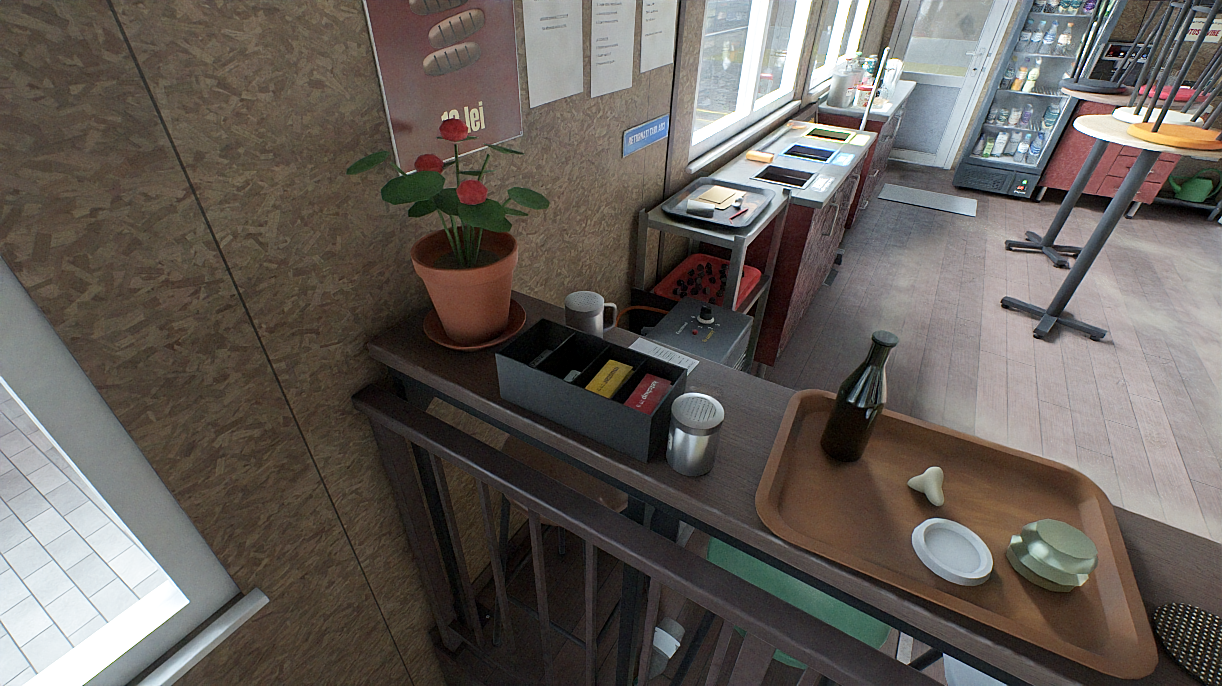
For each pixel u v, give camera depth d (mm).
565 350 848
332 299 894
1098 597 597
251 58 680
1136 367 2706
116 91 581
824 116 3421
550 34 1138
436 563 1296
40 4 515
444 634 1475
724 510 685
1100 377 2632
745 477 730
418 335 988
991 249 3821
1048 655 548
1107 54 3992
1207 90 2937
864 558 630
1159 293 3344
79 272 604
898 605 598
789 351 2754
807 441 784
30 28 514
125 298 648
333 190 833
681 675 1117
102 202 601
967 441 767
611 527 771
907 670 622
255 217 747
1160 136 2205
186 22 613
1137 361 2748
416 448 1115
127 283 645
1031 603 590
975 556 629
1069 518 683
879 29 4785
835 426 811
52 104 543
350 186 855
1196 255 3813
